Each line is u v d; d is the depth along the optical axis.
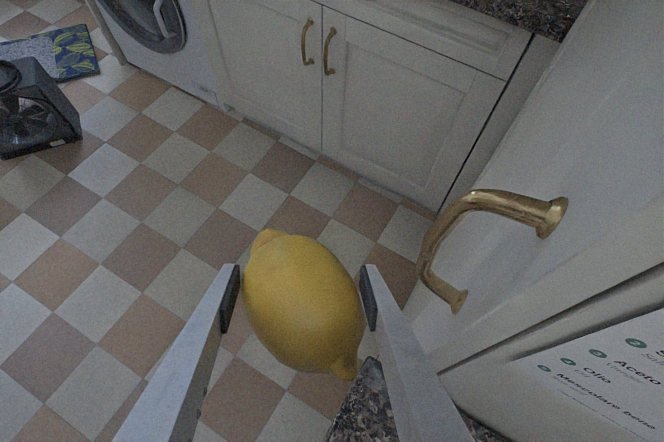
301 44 1.051
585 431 0.245
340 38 1.022
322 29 1.037
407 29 0.900
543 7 0.697
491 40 0.818
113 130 1.645
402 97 1.067
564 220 0.155
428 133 1.119
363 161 1.393
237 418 1.149
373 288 0.150
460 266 0.405
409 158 1.248
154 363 1.210
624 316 0.137
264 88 1.371
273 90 1.352
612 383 0.171
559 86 0.391
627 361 0.151
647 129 0.123
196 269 1.365
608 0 0.373
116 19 1.503
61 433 1.108
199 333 0.118
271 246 0.162
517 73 0.842
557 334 0.171
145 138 1.633
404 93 1.052
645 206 0.101
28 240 1.386
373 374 0.382
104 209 1.461
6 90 1.313
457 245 0.563
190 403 0.100
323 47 1.077
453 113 1.025
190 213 1.472
